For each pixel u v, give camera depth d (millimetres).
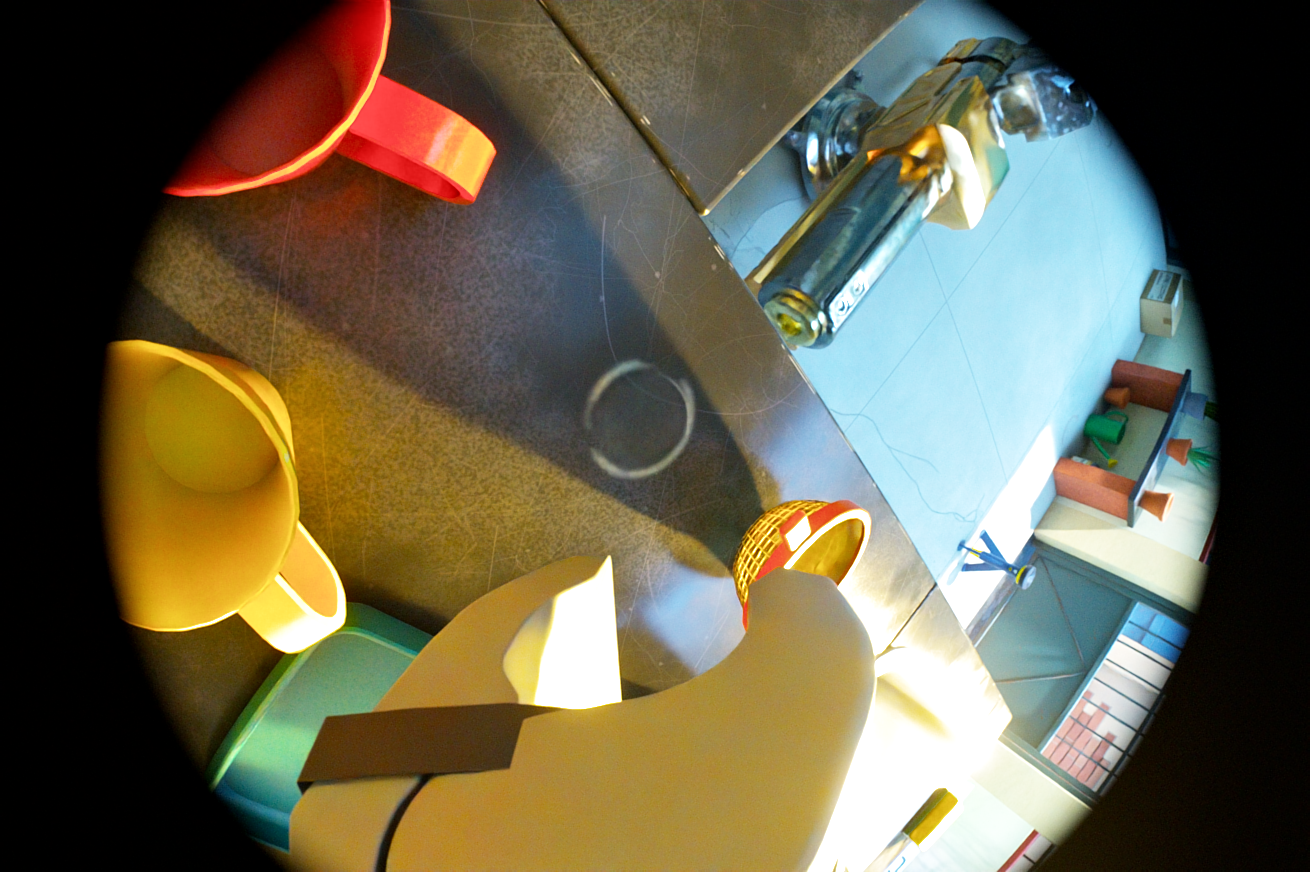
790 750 63
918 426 1750
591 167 173
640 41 165
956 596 2373
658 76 172
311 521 166
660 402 218
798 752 63
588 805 56
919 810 620
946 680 485
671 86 176
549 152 165
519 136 158
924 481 1883
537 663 104
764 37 185
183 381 132
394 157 130
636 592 246
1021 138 1567
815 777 58
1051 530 2557
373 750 62
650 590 250
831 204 934
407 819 53
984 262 1656
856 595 342
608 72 164
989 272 1687
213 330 134
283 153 126
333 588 151
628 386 208
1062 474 2458
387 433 169
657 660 269
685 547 252
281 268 139
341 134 92
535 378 188
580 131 167
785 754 63
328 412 158
